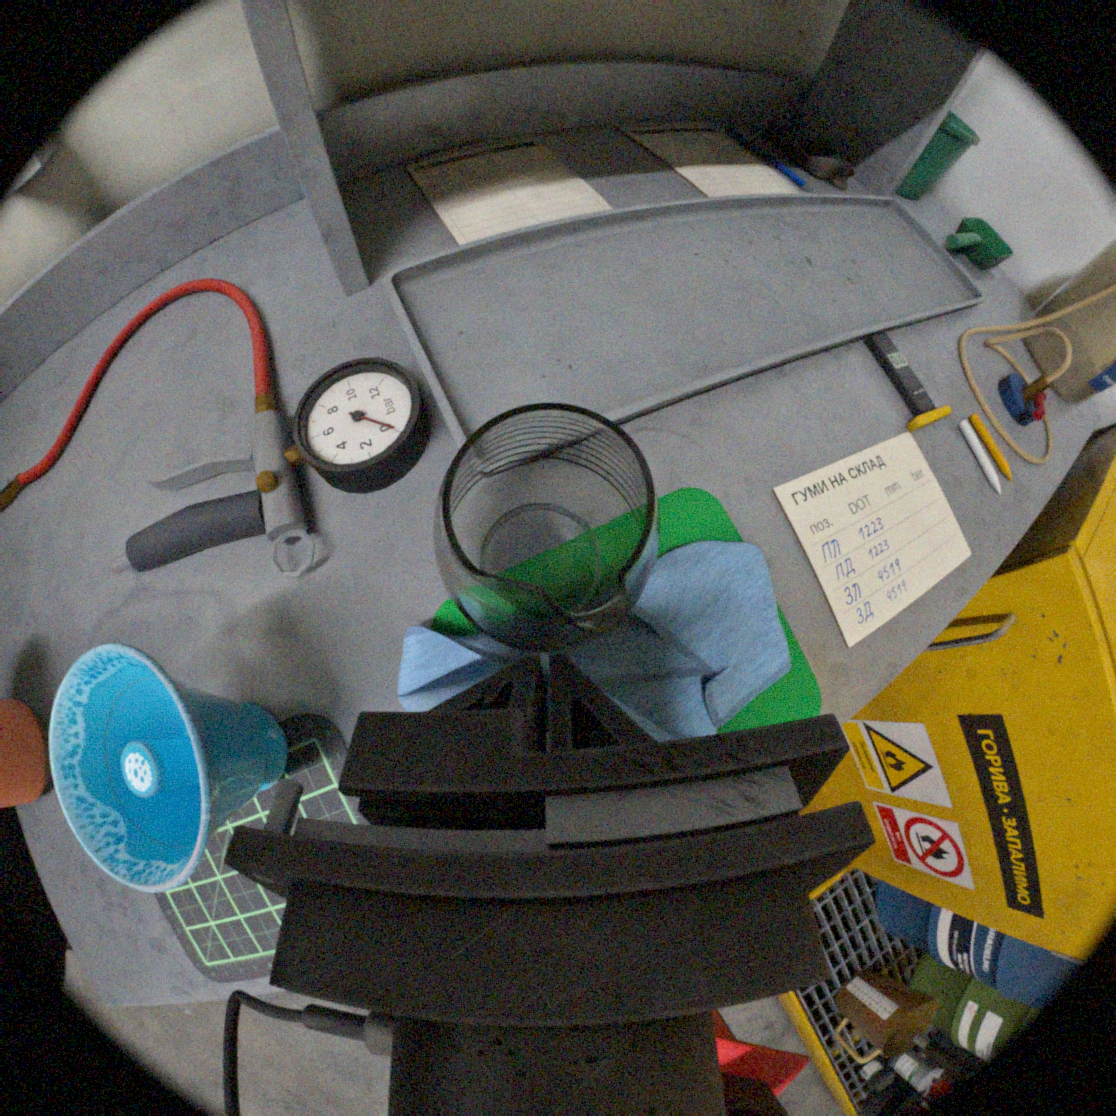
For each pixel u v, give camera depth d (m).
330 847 0.056
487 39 0.250
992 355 0.331
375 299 0.277
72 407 0.241
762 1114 0.208
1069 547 0.235
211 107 0.192
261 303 0.273
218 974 0.151
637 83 0.325
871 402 0.286
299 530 0.216
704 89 0.348
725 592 0.217
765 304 0.298
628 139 0.364
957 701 0.398
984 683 0.354
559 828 0.062
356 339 0.266
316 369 0.258
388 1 0.181
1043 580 0.261
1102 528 0.241
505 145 0.339
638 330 0.278
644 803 0.064
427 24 0.216
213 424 0.244
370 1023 0.055
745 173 0.358
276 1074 0.658
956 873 0.434
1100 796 0.209
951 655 0.393
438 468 0.245
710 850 0.054
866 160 0.370
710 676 0.211
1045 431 0.314
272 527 0.206
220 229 0.287
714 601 0.212
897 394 0.292
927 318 0.318
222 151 0.227
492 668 0.214
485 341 0.267
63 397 0.243
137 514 0.224
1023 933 0.294
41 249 0.181
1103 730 0.211
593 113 0.351
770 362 0.261
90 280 0.232
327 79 0.228
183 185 0.226
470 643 0.199
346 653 0.216
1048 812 0.275
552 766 0.068
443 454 0.248
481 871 0.054
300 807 0.190
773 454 0.264
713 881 0.051
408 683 0.205
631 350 0.273
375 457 0.214
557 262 0.292
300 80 0.125
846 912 0.743
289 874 0.052
